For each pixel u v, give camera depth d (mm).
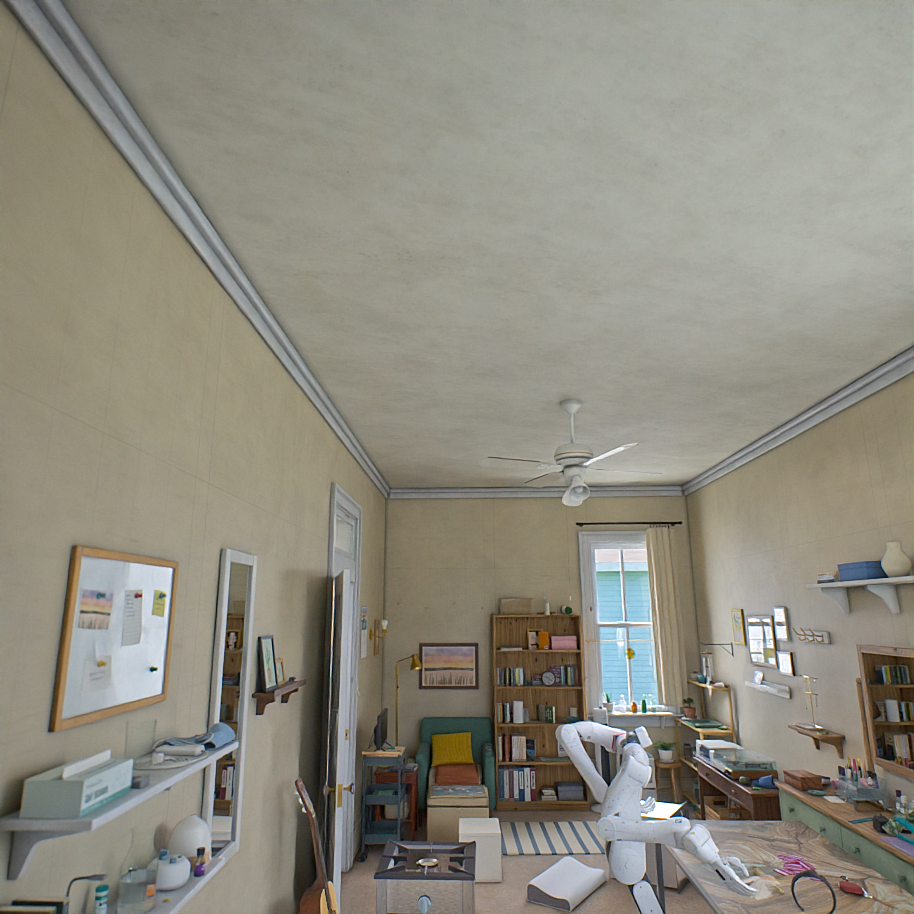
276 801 3162
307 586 3812
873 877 2807
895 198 2188
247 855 2748
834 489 4260
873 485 3843
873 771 3751
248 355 2839
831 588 4132
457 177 2080
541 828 5739
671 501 7216
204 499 2354
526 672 6810
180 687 2141
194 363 2280
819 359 3601
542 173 2062
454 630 6963
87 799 1339
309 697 3826
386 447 5494
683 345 3406
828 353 3517
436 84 1710
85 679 1598
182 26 1534
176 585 2086
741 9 1496
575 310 3005
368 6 1487
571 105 1783
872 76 1684
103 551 1674
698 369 3746
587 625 6916
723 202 2211
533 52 1613
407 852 4121
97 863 1652
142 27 1536
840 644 4205
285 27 1539
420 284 2761
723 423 4830
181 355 2178
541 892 4277
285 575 3365
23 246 1405
